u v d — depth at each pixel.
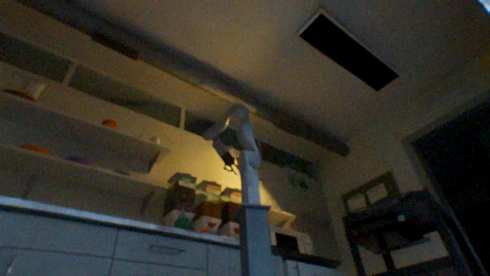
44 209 1.341
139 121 2.697
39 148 1.857
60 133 2.178
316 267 2.196
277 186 3.402
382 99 3.384
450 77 3.177
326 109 3.428
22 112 1.998
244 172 1.509
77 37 2.507
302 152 4.044
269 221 2.937
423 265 1.717
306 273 2.103
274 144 3.853
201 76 2.717
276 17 2.514
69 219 1.422
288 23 2.565
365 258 3.203
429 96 3.280
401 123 3.420
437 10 2.606
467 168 4.731
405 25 2.689
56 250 1.323
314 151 4.049
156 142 2.476
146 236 1.592
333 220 3.668
